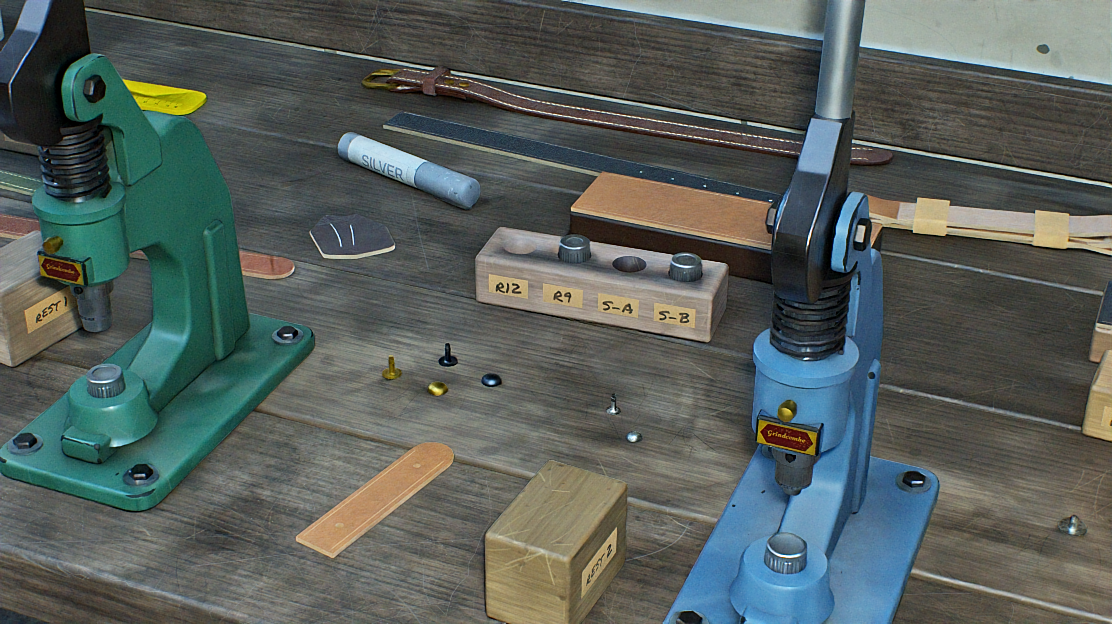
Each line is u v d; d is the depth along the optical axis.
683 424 0.993
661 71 1.361
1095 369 1.048
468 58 1.423
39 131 0.831
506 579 0.828
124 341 1.065
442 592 0.863
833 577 0.858
